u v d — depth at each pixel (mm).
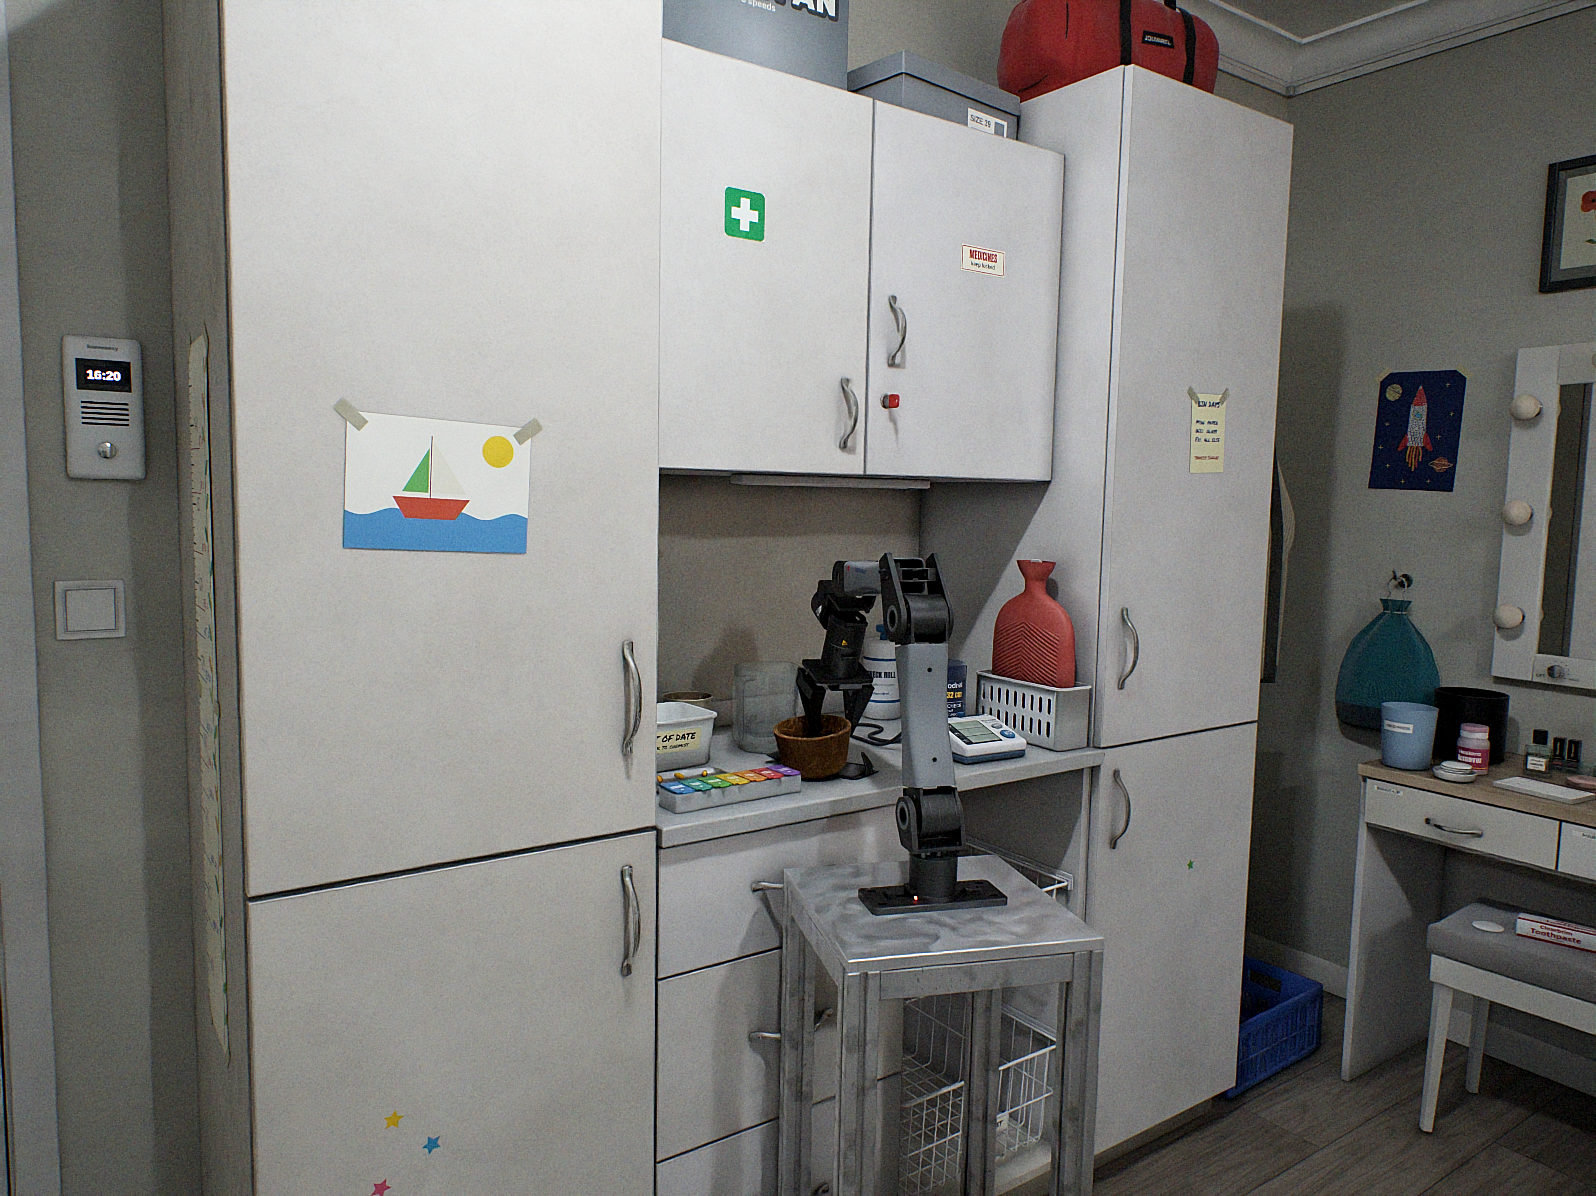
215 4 1136
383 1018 1302
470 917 1353
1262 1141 2328
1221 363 2130
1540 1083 2587
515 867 1381
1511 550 2610
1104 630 2006
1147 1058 2193
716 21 1772
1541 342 2574
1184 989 2246
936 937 1347
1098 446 1999
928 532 2385
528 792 1382
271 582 1189
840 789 1703
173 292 1536
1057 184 2027
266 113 1147
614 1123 1497
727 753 1923
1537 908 2595
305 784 1228
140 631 1578
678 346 1606
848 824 1690
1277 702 3156
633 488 1429
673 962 1529
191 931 1651
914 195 1835
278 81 1150
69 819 1549
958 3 2348
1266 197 2166
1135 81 1916
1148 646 2078
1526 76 2578
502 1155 1406
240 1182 1322
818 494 2241
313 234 1183
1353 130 2915
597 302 1377
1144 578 2053
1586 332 2499
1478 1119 2429
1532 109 2571
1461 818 2330
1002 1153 2056
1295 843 3127
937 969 1307
